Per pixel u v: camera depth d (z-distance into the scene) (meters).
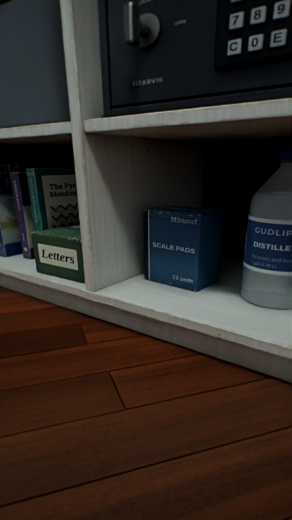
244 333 0.435
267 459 0.331
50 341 0.553
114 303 0.554
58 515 0.279
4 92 0.563
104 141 0.516
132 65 0.408
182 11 0.356
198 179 0.753
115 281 0.615
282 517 0.277
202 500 0.291
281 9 0.297
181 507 0.285
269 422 0.378
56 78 0.509
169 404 0.407
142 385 0.442
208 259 0.576
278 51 0.313
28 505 0.288
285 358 0.438
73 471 0.319
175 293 0.571
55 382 0.449
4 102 0.571
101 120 0.457
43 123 0.537
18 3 0.485
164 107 0.401
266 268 0.487
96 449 0.343
